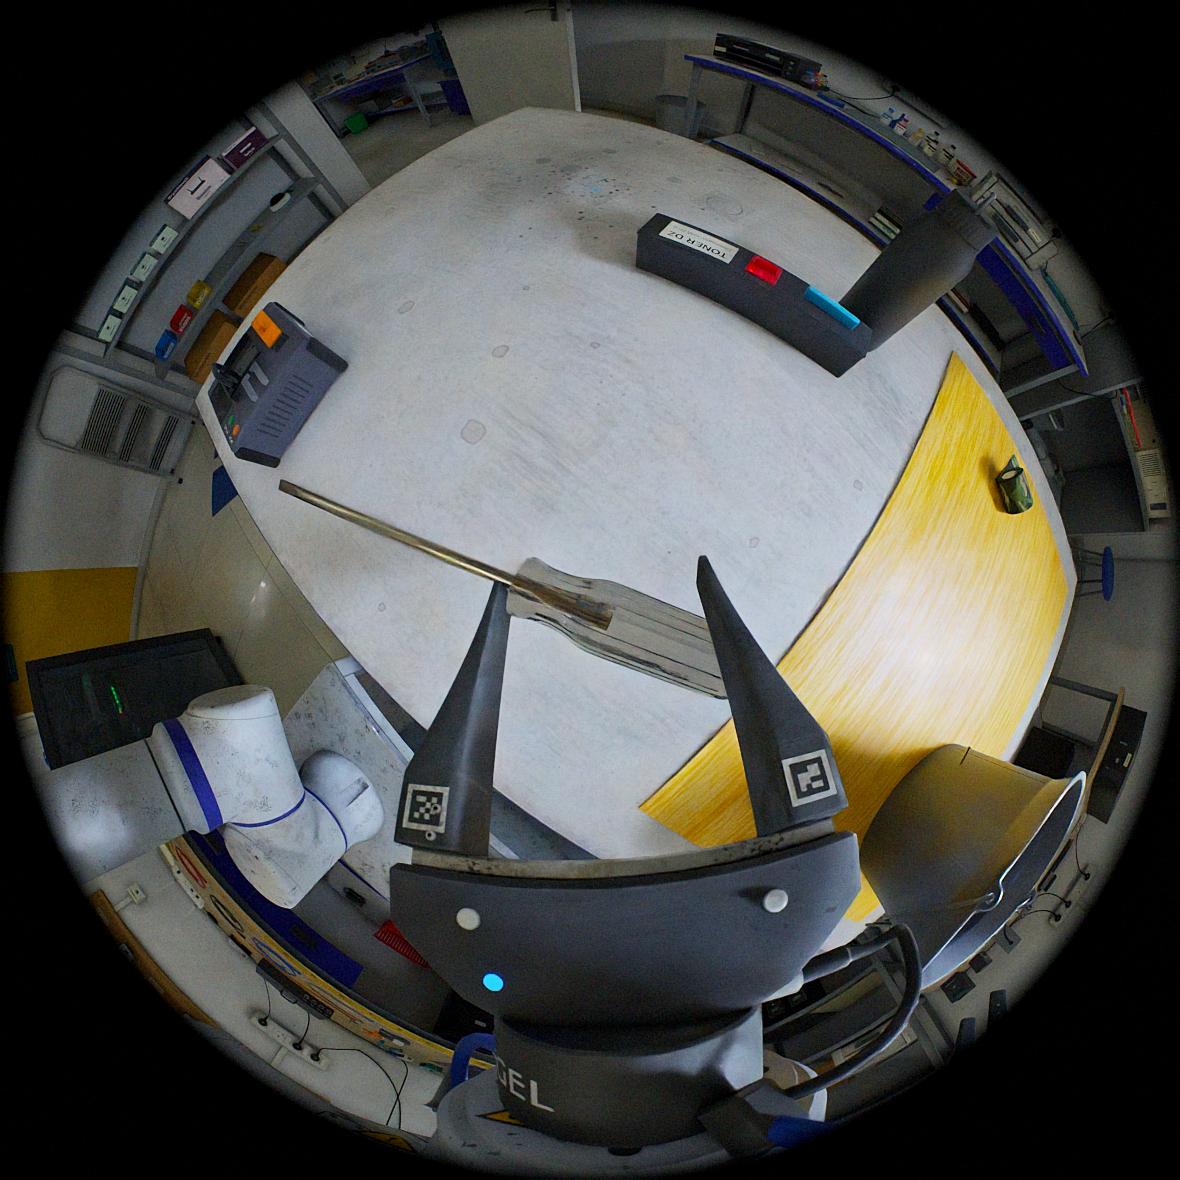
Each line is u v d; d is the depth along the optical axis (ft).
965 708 1.008
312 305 1.046
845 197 2.488
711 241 0.792
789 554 1.032
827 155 1.976
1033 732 2.721
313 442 1.078
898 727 1.030
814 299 0.770
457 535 1.072
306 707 1.763
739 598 1.046
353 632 1.107
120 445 2.120
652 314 1.004
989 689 0.996
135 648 2.070
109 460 1.877
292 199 1.727
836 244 0.923
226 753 0.889
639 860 0.247
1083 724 1.780
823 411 0.997
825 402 0.994
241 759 0.948
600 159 0.942
